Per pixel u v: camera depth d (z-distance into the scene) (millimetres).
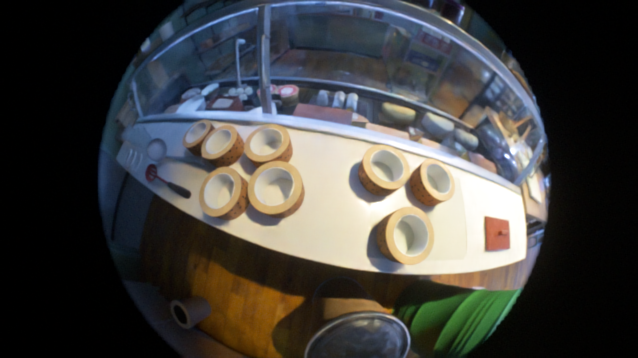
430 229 239
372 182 285
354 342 339
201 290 839
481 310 262
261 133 333
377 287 946
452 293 544
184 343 313
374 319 381
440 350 268
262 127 332
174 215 1098
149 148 296
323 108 565
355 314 391
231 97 666
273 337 742
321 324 415
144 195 1148
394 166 331
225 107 614
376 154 322
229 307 816
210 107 664
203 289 847
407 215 251
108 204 706
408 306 730
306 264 1021
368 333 354
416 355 603
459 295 484
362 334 354
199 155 350
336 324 385
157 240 954
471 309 322
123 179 1120
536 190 286
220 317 759
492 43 496
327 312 486
